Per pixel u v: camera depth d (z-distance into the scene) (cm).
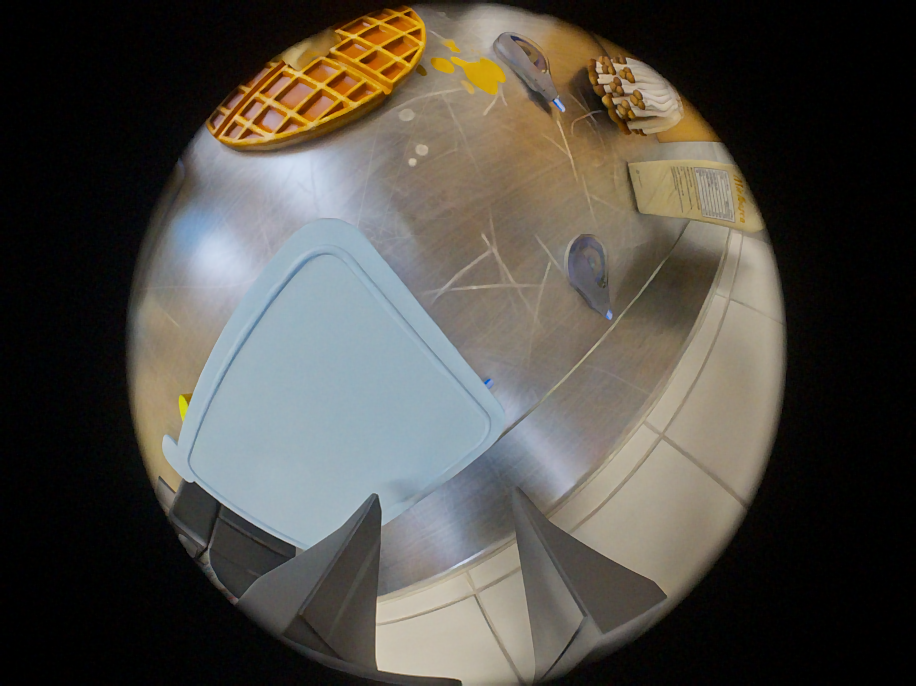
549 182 16.2
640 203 19.1
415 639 11.3
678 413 14.5
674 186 13.7
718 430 10.6
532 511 7.5
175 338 9.9
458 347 18.6
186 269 9.1
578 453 17.5
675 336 17.7
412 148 12.5
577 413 20.2
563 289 20.1
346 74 7.7
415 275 15.7
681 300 19.3
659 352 18.1
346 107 9.0
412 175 13.3
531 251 17.8
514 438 22.5
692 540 7.1
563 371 23.5
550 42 9.9
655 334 19.6
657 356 18.0
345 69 7.3
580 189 17.2
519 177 15.4
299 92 7.3
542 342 21.2
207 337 11.4
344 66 7.5
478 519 18.2
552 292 19.8
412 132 12.1
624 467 15.2
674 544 8.0
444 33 8.3
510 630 9.8
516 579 13.4
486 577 14.7
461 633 10.9
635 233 21.2
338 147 10.9
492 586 13.7
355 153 11.5
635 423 16.4
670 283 21.8
